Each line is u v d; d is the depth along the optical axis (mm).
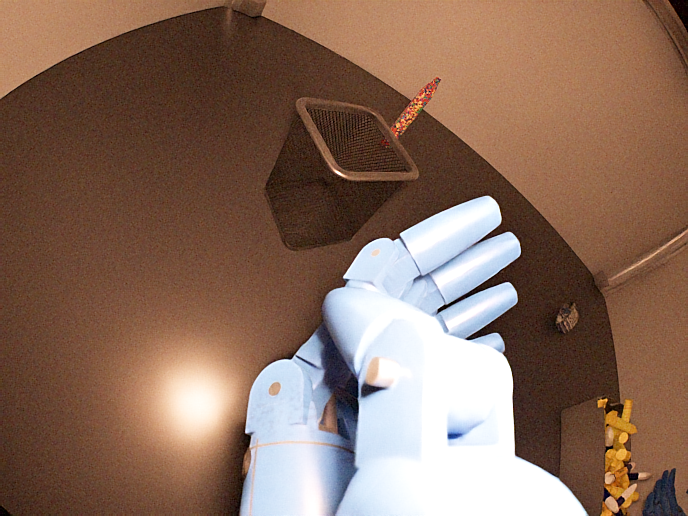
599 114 416
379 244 87
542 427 303
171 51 315
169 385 165
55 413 114
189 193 237
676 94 281
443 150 509
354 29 483
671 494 152
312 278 256
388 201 354
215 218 238
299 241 248
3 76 142
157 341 174
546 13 330
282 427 56
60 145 187
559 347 408
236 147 285
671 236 487
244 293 221
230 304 212
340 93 440
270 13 490
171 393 163
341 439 58
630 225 542
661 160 394
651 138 380
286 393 62
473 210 79
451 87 515
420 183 410
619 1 233
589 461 247
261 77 368
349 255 286
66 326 143
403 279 86
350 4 444
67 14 174
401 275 85
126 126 233
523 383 322
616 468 224
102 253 178
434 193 416
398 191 374
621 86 350
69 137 195
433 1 397
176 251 209
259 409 63
